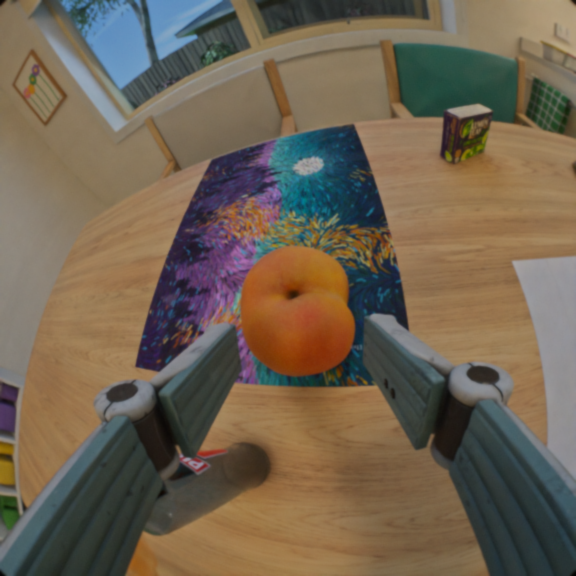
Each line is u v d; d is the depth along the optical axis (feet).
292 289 0.466
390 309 0.598
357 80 2.439
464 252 0.597
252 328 0.432
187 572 0.325
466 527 0.248
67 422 0.749
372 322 0.298
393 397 0.213
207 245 0.953
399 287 0.618
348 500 0.396
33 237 2.861
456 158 0.749
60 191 3.396
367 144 0.991
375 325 0.285
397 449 0.428
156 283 0.954
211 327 0.316
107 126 2.845
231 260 0.863
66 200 3.595
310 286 0.458
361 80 2.428
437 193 0.730
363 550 0.307
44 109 1.986
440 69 1.303
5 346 2.104
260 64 2.286
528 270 0.487
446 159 0.788
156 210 1.315
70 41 1.230
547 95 0.960
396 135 0.975
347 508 0.385
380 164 0.890
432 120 0.981
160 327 0.820
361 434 0.473
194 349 0.239
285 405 0.563
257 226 0.909
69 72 1.602
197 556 0.363
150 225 1.243
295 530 0.381
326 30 1.983
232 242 0.910
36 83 1.409
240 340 0.692
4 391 1.508
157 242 1.115
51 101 1.922
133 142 3.336
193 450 0.167
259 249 0.845
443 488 0.336
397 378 0.207
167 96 2.604
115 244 1.326
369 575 0.255
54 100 1.937
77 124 2.633
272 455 0.505
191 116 2.120
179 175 1.473
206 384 0.218
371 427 0.474
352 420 0.497
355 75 2.371
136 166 3.859
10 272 2.354
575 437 0.208
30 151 2.371
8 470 0.974
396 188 0.797
